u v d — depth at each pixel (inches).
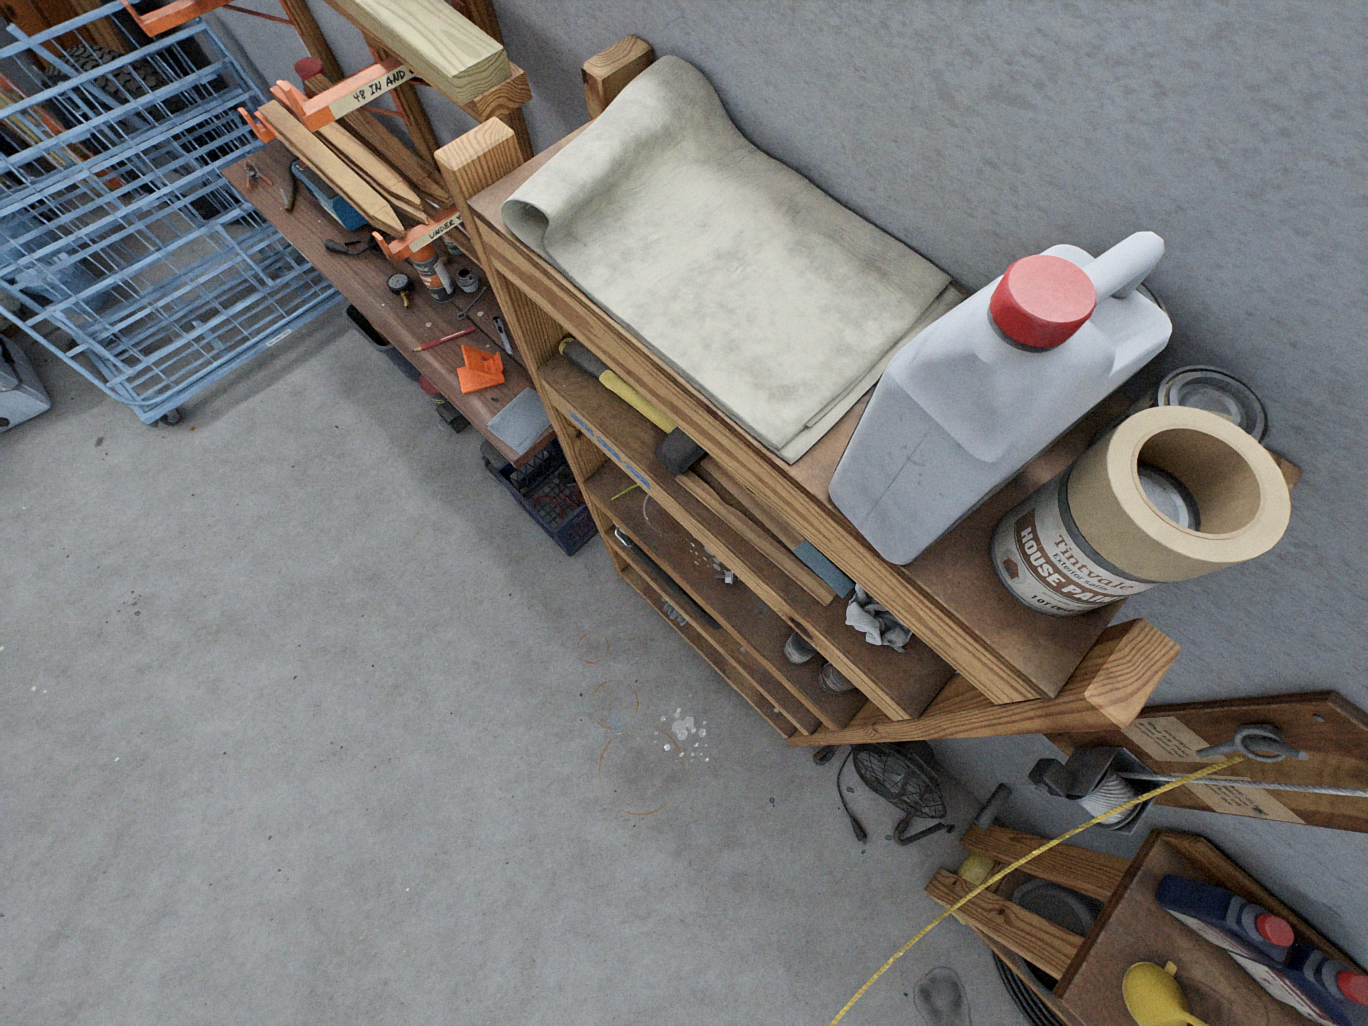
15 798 78.43
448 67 31.59
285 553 90.96
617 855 76.46
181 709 82.50
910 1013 70.71
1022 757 58.38
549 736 81.72
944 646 23.47
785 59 25.09
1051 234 22.09
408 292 64.57
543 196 24.41
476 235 30.21
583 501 94.11
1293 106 15.69
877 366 24.38
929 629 23.40
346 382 102.40
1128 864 50.09
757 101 27.59
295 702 82.96
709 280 25.75
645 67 30.35
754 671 64.56
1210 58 16.14
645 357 25.23
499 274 32.48
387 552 91.20
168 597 88.26
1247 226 17.92
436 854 76.28
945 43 20.34
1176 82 16.91
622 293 25.33
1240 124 16.57
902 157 24.28
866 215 27.57
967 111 21.29
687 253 26.32
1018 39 18.81
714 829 77.70
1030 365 12.03
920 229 25.99
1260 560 25.11
